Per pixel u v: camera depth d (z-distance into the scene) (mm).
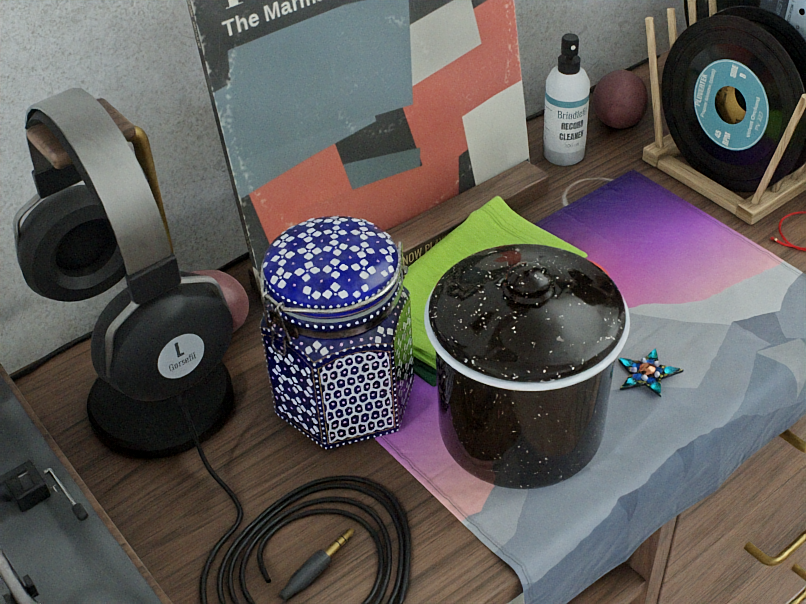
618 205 1069
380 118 965
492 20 999
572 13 1237
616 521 804
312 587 760
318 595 755
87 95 704
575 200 1078
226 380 890
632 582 961
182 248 1055
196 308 737
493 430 764
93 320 1029
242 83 865
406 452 848
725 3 1109
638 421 863
